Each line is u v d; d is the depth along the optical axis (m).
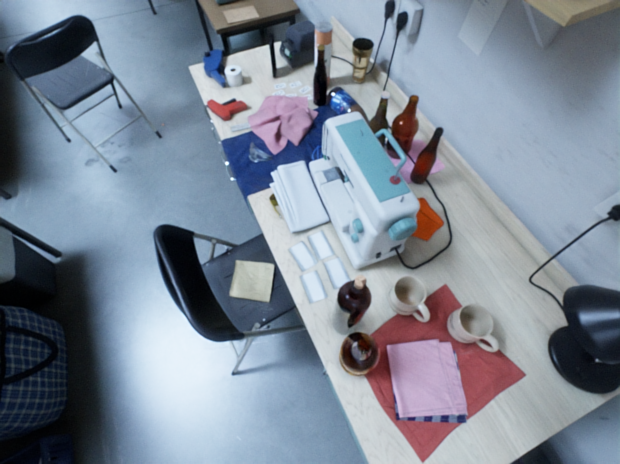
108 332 1.623
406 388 0.803
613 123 0.705
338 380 0.821
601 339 0.509
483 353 0.851
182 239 1.127
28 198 2.018
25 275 1.522
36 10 3.026
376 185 0.760
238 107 1.275
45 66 1.632
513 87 0.877
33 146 2.227
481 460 0.740
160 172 2.117
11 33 2.850
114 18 2.984
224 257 1.335
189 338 1.608
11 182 2.078
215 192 2.038
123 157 2.181
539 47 0.781
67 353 1.576
